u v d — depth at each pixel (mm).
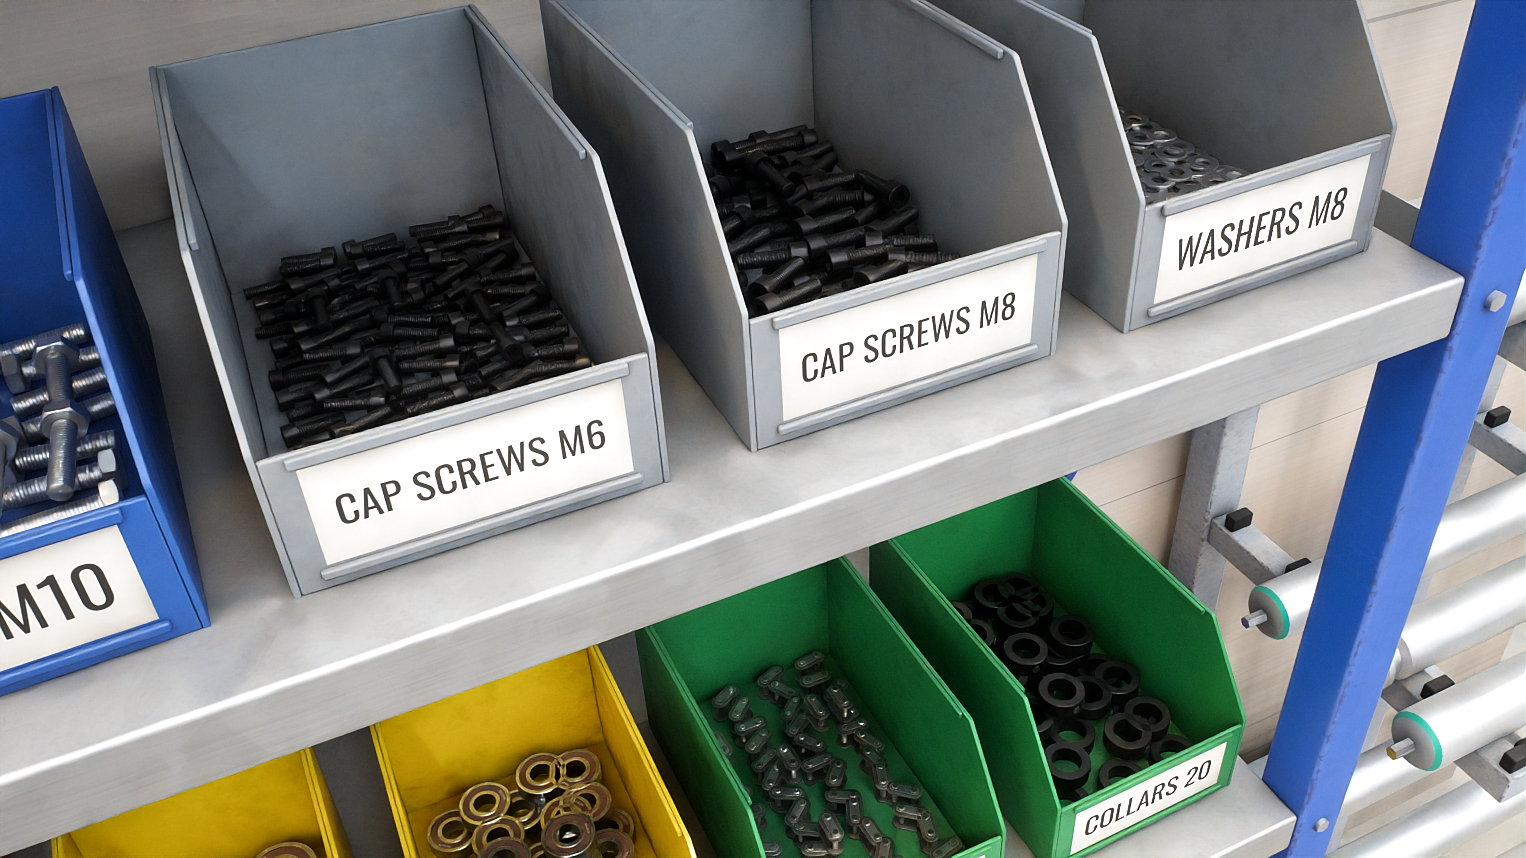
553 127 537
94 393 595
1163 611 909
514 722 905
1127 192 570
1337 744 840
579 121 644
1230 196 587
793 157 697
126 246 721
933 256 611
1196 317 612
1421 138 1185
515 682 885
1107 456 584
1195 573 1310
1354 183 620
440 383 558
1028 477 568
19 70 680
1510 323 862
